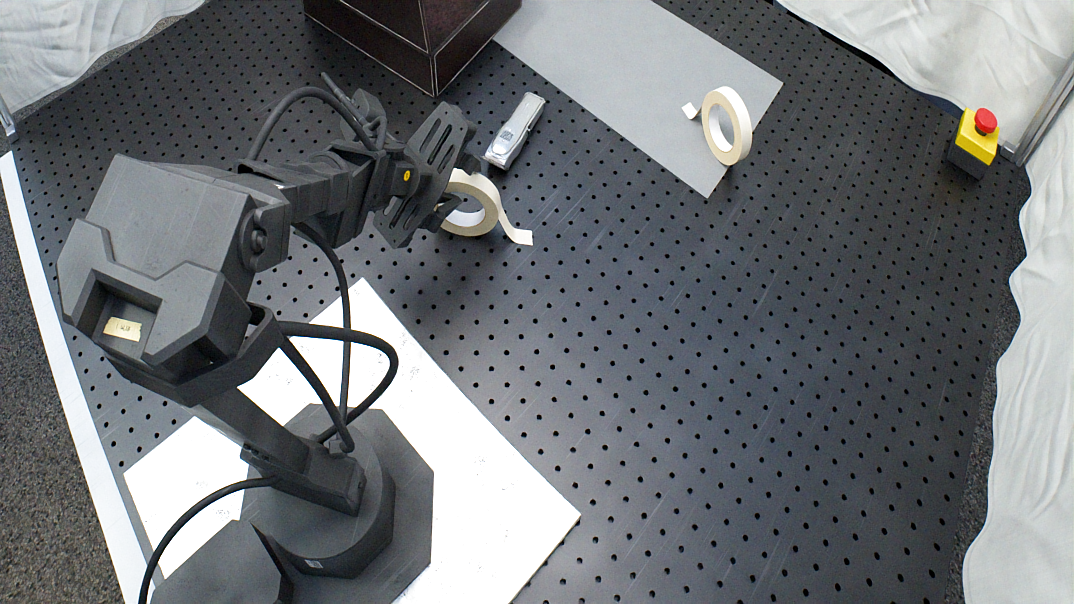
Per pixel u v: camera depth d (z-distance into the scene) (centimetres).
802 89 97.9
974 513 103.7
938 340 64.1
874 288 70.8
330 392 63.5
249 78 100.8
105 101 95.9
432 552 51.4
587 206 83.4
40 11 90.3
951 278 70.1
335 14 105.6
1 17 85.6
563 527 53.1
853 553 49.1
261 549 46.4
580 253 78.2
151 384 25.7
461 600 48.1
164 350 22.8
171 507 52.2
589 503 55.7
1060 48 74.5
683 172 86.9
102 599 95.8
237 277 27.2
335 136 92.3
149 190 28.1
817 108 94.7
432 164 67.0
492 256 78.1
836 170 85.5
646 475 57.4
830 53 103.9
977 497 105.6
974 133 81.4
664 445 59.7
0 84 89.4
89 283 24.6
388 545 51.0
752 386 63.6
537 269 76.6
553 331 70.5
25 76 92.2
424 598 48.1
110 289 25.3
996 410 56.6
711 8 113.3
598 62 103.5
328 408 35.5
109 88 98.2
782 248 76.8
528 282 75.3
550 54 105.0
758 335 68.2
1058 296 56.5
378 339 36.0
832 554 49.2
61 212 79.1
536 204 83.8
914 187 81.8
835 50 104.5
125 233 26.6
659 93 98.2
